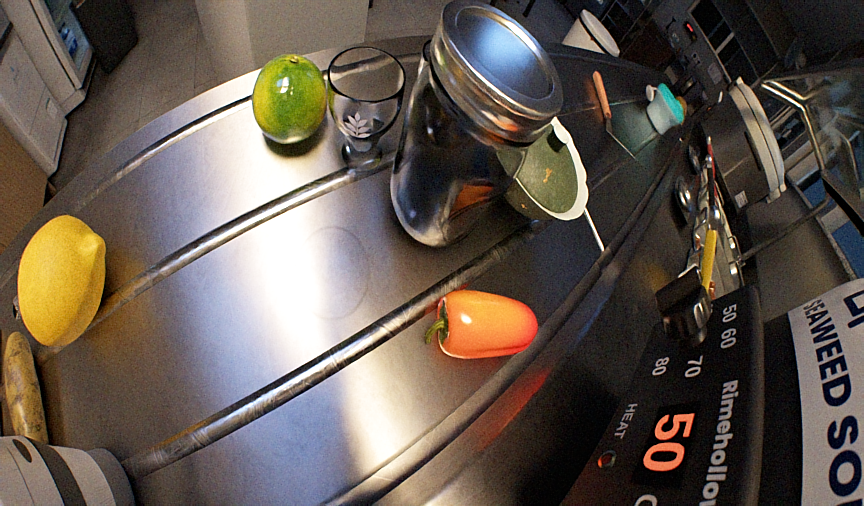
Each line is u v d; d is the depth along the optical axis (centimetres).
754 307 6.9
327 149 21.5
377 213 21.2
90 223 11.4
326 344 17.0
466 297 17.4
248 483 12.3
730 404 5.3
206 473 11.3
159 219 14.7
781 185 44.4
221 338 14.5
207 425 12.2
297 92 16.2
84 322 8.2
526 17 246.0
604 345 18.1
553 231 27.2
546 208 20.3
